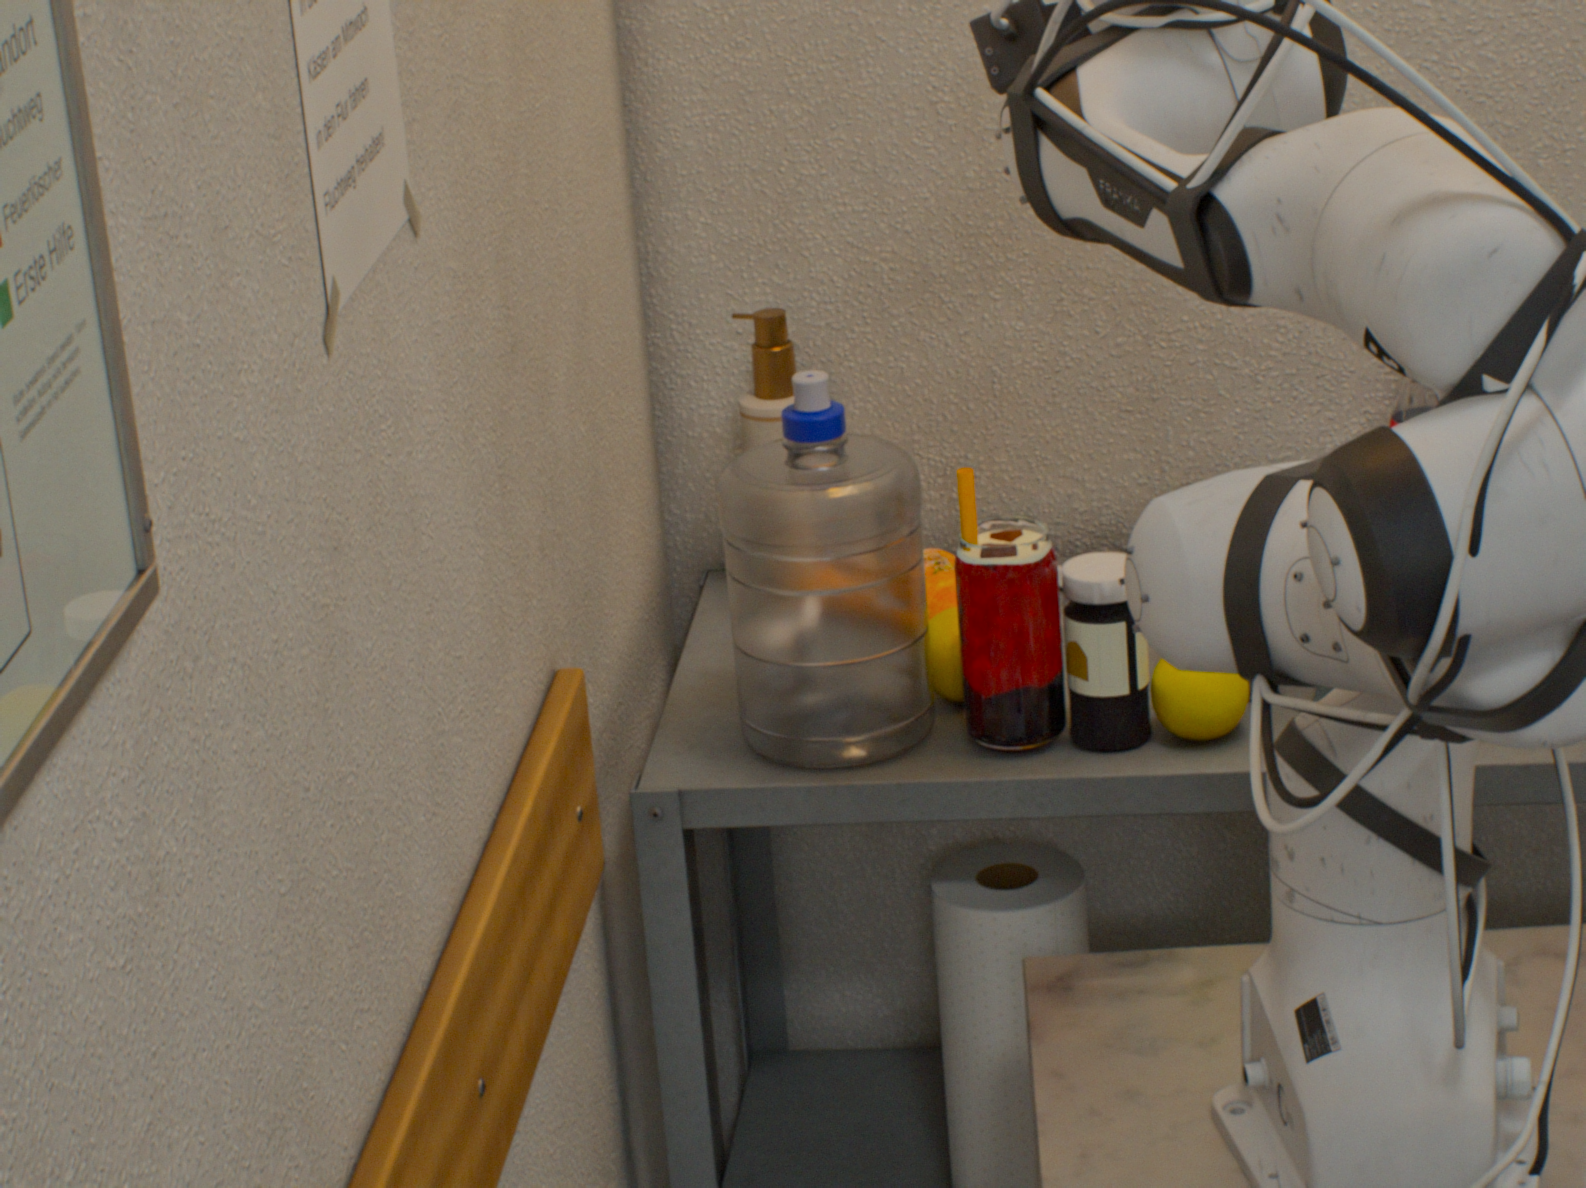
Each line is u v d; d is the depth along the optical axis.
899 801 2.554
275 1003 1.778
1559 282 1.774
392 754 2.027
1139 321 2.853
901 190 2.836
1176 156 1.967
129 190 1.599
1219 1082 2.286
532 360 2.450
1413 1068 2.122
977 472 2.909
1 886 1.409
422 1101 1.982
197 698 1.669
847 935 3.060
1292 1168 2.169
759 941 3.044
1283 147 1.909
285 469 1.831
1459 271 1.773
